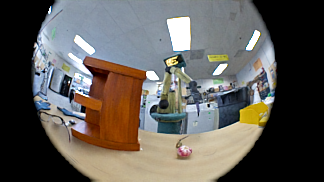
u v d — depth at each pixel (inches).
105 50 94.65
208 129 39.37
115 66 10.35
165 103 27.87
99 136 5.90
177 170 2.24
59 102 40.10
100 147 4.46
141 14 49.59
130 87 10.68
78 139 3.01
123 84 10.36
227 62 90.47
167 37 73.33
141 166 3.19
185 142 9.14
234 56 72.94
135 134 8.06
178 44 81.13
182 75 23.74
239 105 15.89
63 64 102.79
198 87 164.99
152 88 211.24
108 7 37.27
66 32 38.74
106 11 40.63
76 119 8.05
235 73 119.60
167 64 36.55
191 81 20.77
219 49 71.23
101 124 6.59
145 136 12.99
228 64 94.80
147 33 70.20
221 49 69.86
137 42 82.77
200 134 11.16
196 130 43.85
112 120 7.62
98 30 59.46
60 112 4.70
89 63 8.39
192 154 4.74
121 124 7.93
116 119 7.94
